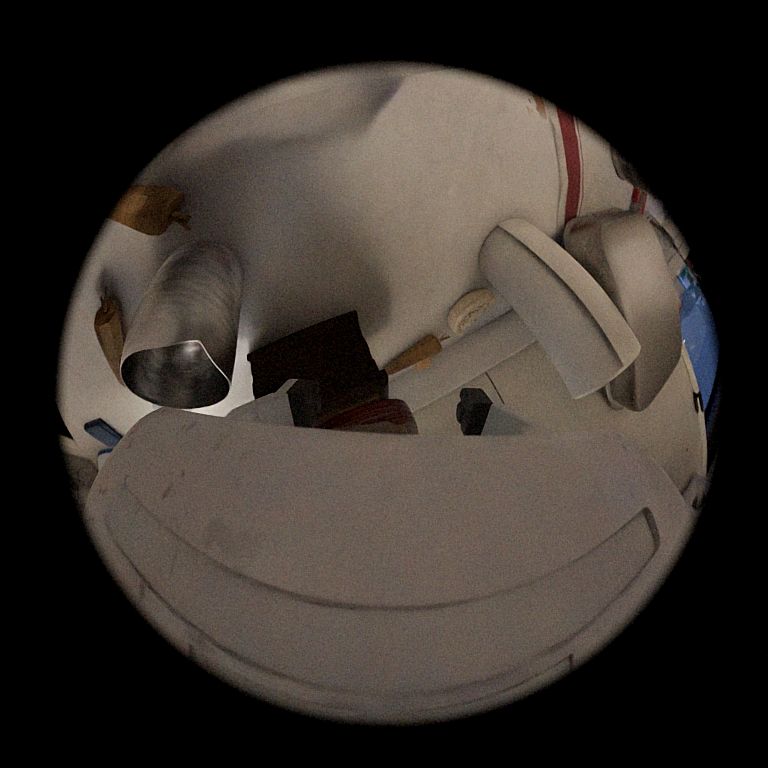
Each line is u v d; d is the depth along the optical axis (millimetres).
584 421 267
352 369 195
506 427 75
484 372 364
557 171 72
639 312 116
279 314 177
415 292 228
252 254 111
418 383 410
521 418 69
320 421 191
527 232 138
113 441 113
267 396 76
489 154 75
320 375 189
